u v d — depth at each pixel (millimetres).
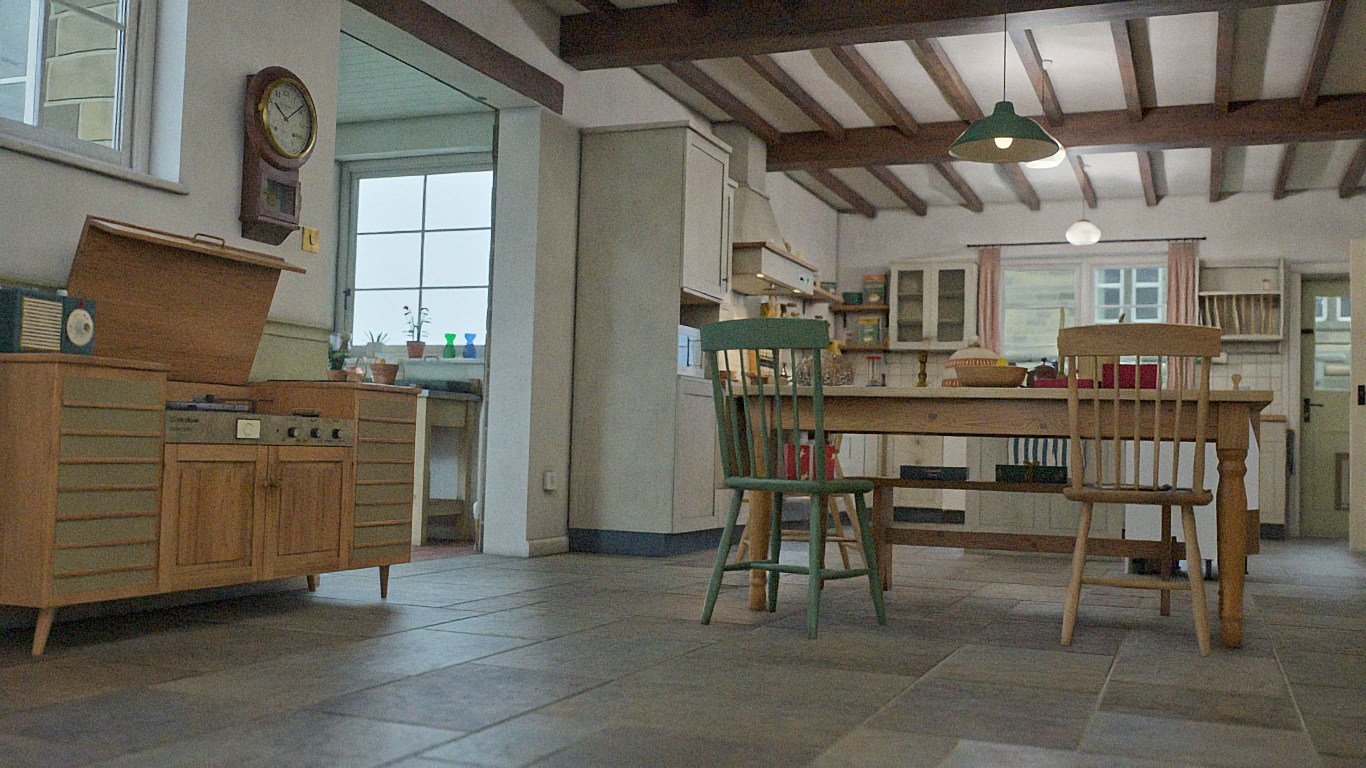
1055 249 10454
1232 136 7473
